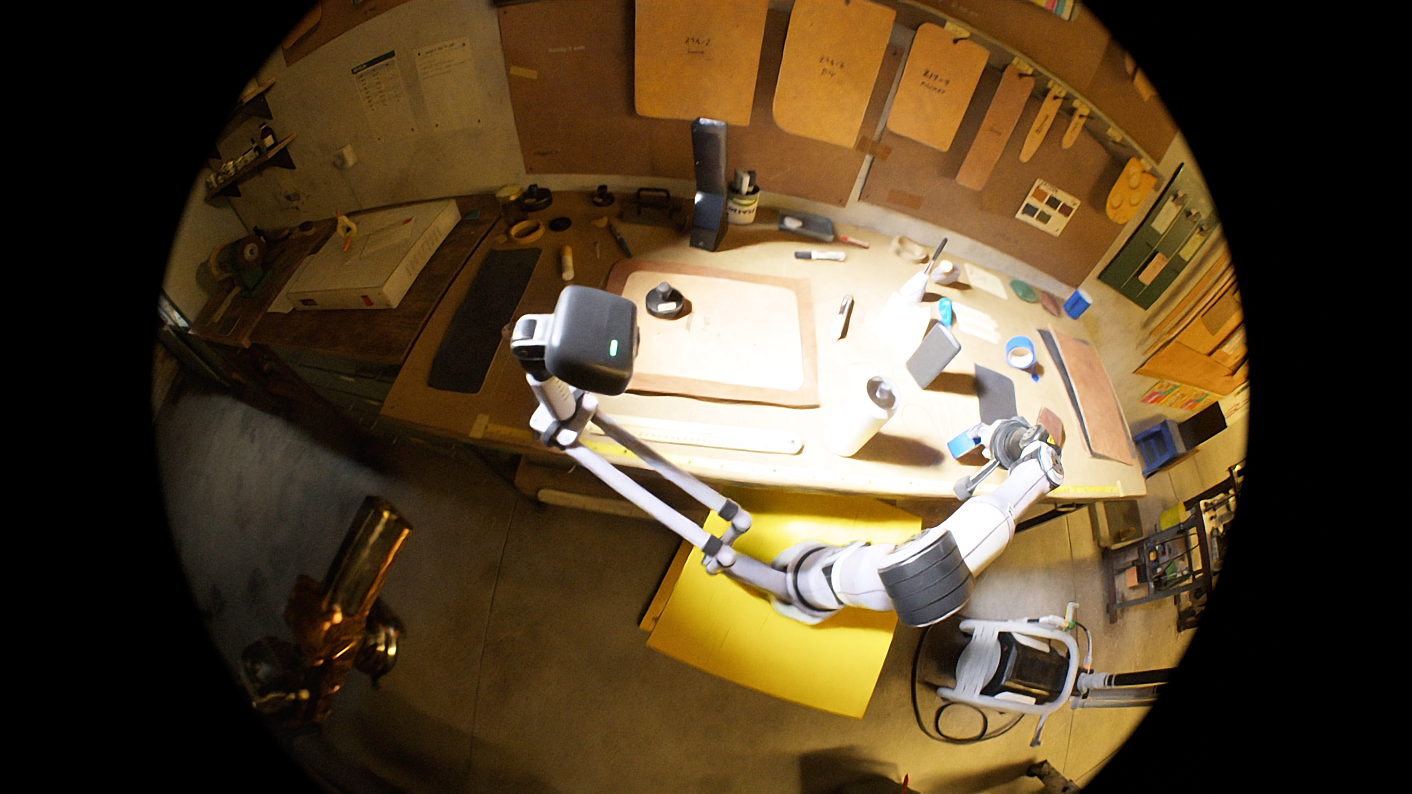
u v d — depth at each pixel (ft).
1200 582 1.715
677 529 1.239
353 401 3.249
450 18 1.596
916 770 2.751
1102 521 4.542
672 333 2.280
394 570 3.709
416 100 2.207
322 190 2.864
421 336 2.186
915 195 2.779
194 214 1.719
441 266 2.563
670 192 3.208
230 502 3.409
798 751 3.050
